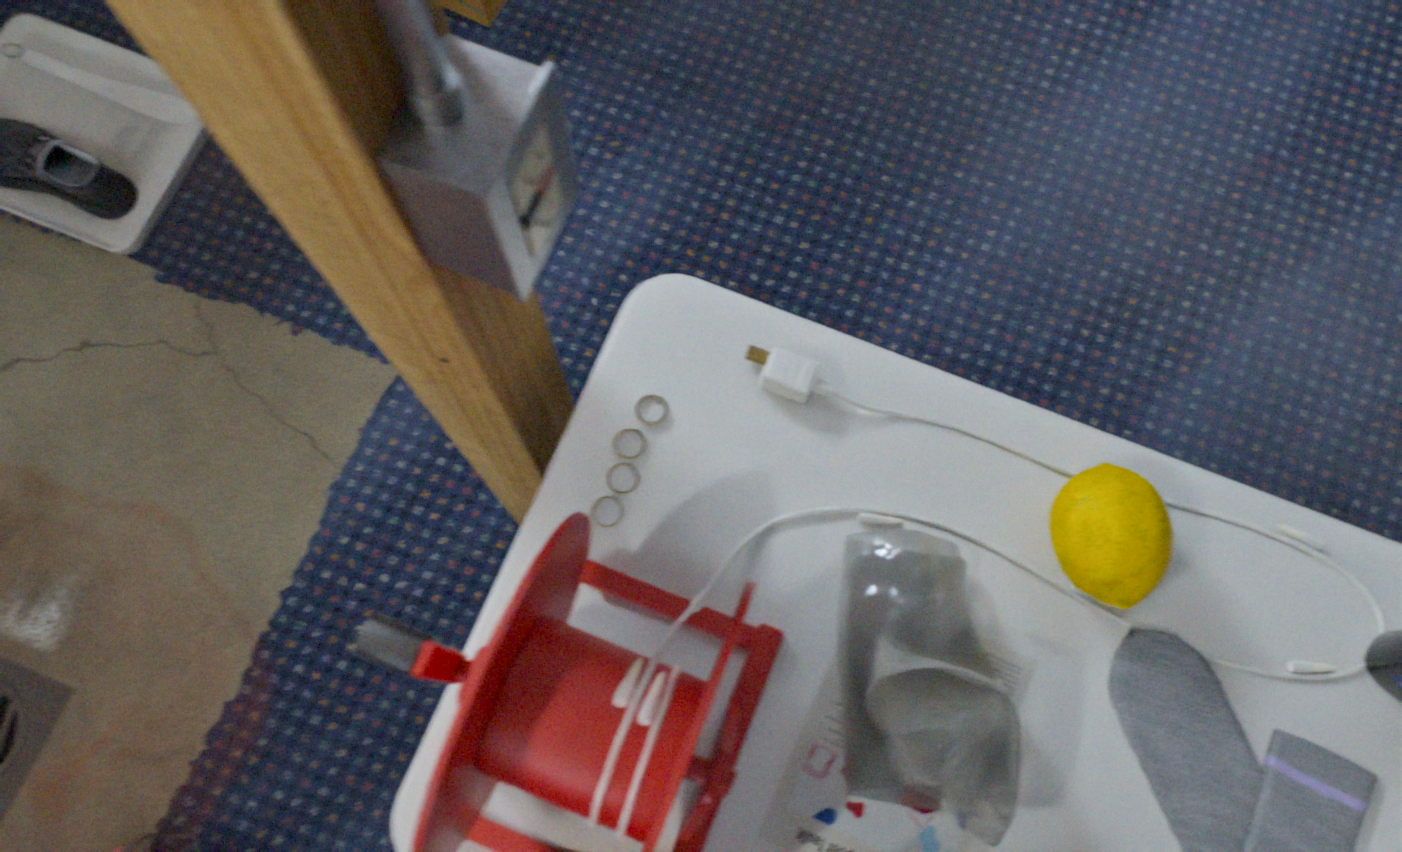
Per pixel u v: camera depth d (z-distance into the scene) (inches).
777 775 27.73
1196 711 28.06
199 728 55.69
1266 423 60.95
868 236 63.71
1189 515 29.76
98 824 54.35
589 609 28.80
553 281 62.61
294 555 58.20
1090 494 27.36
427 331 26.16
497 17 67.38
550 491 29.66
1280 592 29.22
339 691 56.15
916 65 66.93
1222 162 65.43
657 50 66.92
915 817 27.49
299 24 14.40
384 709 55.94
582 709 21.67
